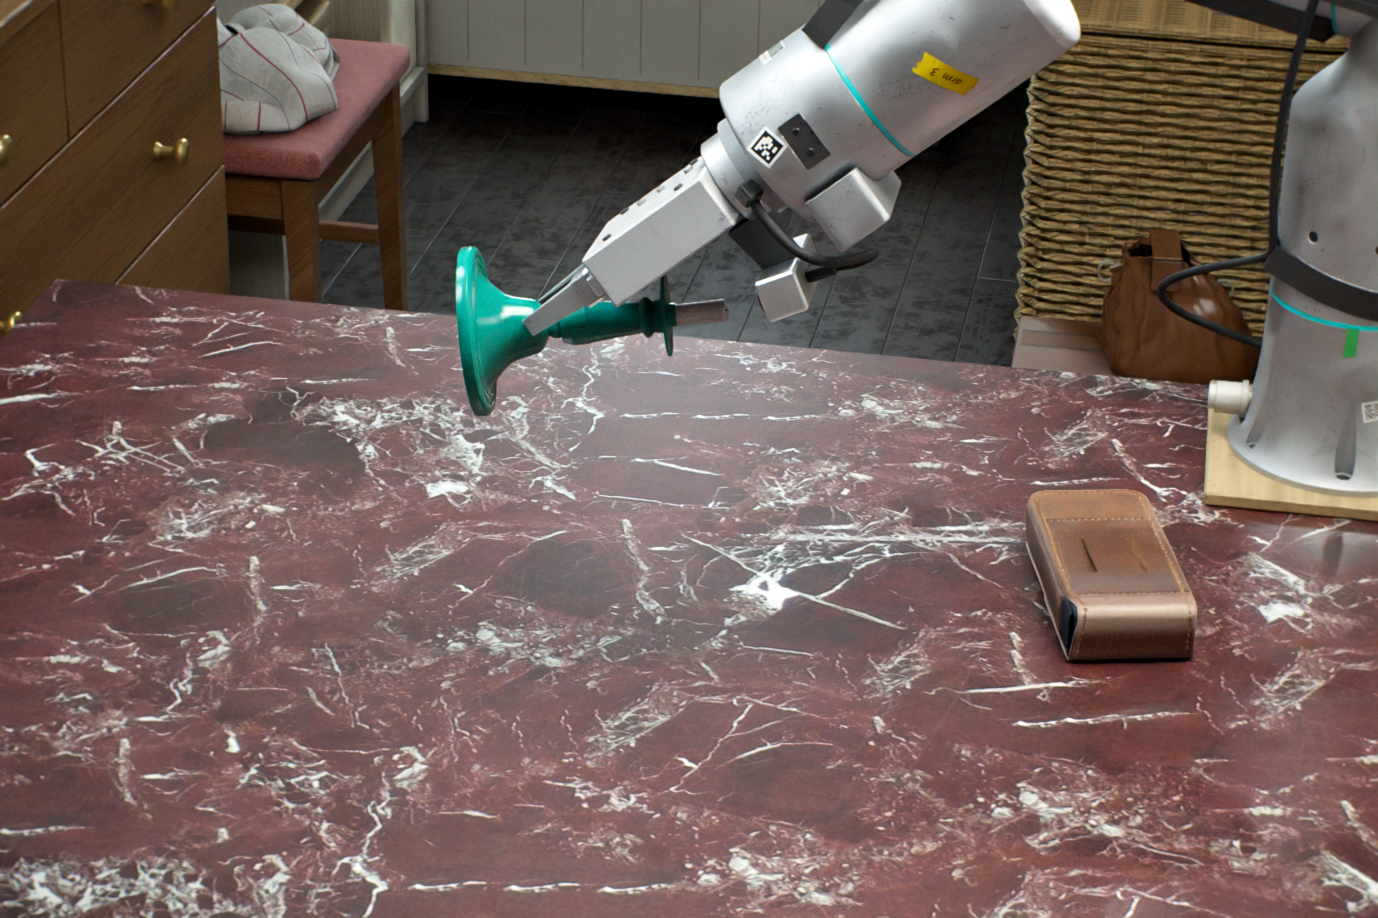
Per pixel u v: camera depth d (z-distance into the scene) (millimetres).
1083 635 1904
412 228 4746
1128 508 2019
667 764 1800
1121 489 2044
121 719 1832
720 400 2246
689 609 1966
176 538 2037
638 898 1678
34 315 2354
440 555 2024
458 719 1840
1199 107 3908
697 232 1736
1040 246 4031
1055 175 3983
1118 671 1908
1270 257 2090
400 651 1911
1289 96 2020
